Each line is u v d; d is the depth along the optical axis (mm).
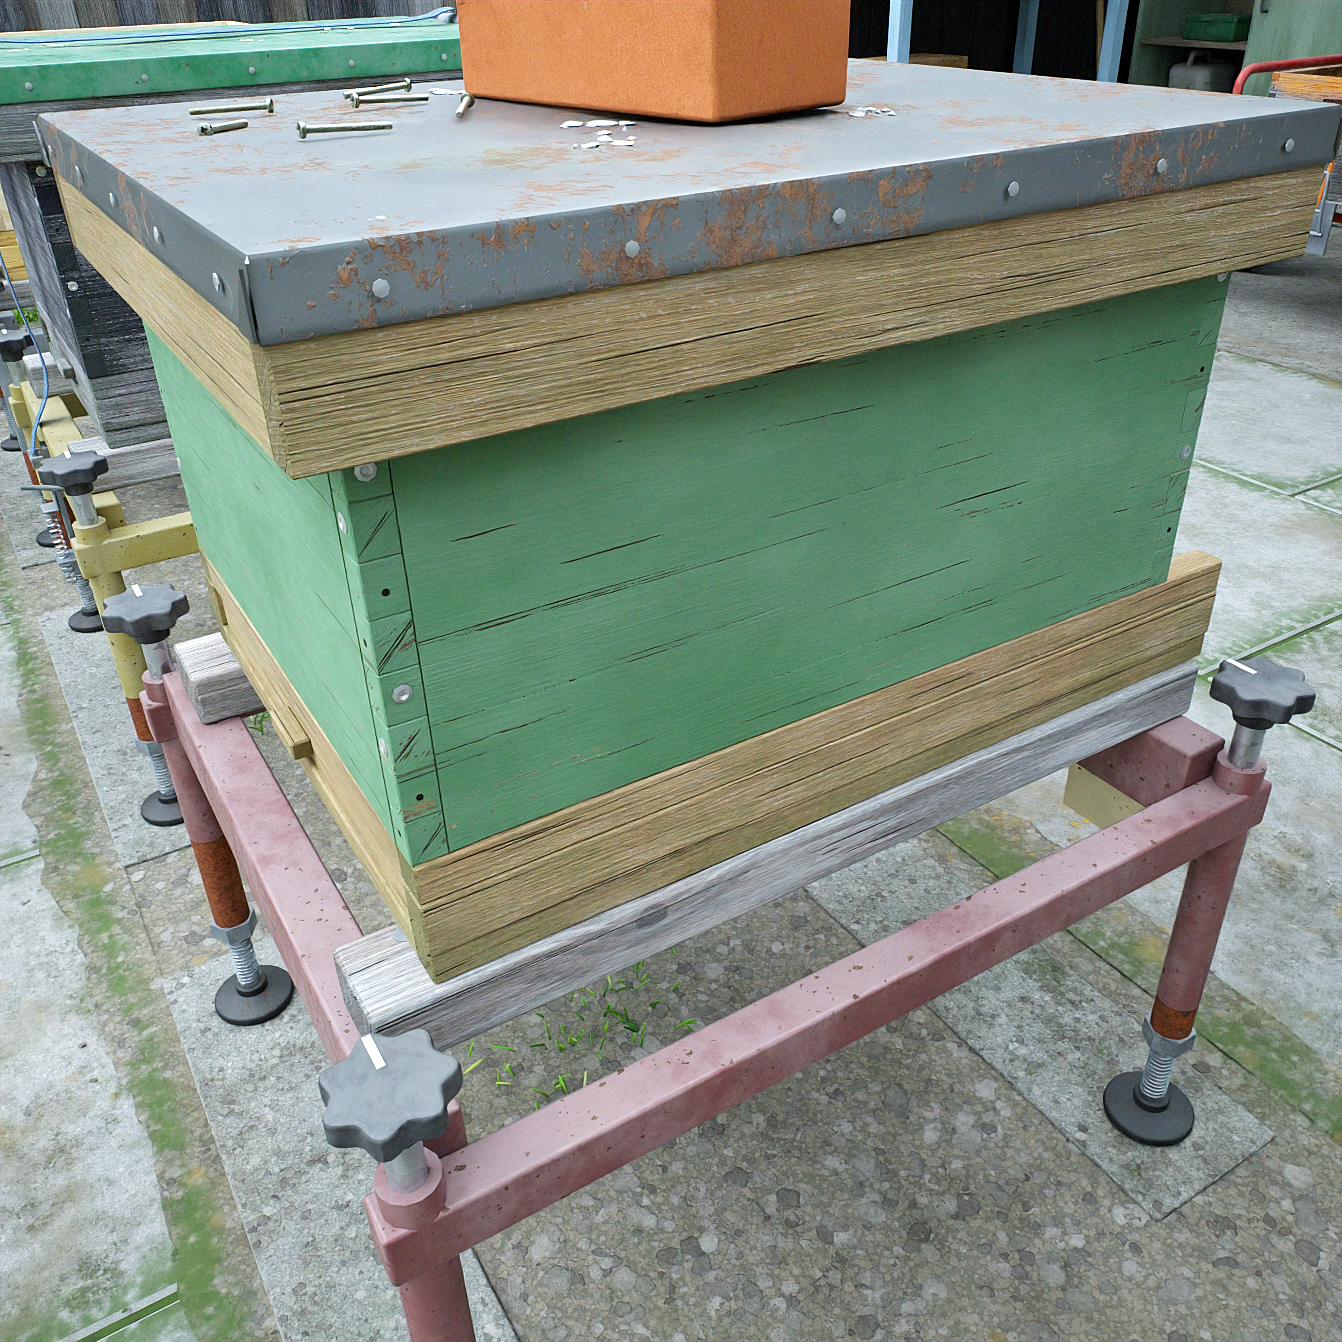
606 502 511
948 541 637
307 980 645
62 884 1261
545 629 524
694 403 513
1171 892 1214
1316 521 1954
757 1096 1012
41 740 1493
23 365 1555
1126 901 1202
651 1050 1057
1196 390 693
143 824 1339
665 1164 958
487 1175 564
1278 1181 933
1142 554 735
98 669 1631
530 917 594
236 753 821
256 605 706
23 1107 1019
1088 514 690
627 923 624
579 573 520
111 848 1309
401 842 544
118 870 1277
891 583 628
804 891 1228
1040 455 647
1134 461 692
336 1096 506
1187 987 890
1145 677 799
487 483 477
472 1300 861
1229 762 800
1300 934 1159
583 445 493
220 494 699
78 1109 1016
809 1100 1007
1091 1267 876
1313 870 1237
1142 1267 875
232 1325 852
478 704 523
